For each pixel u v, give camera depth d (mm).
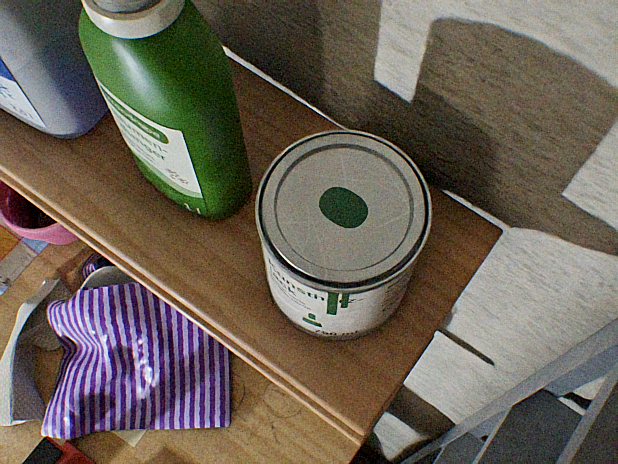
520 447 724
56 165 551
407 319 506
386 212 413
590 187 440
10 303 1214
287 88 590
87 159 552
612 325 528
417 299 512
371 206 415
